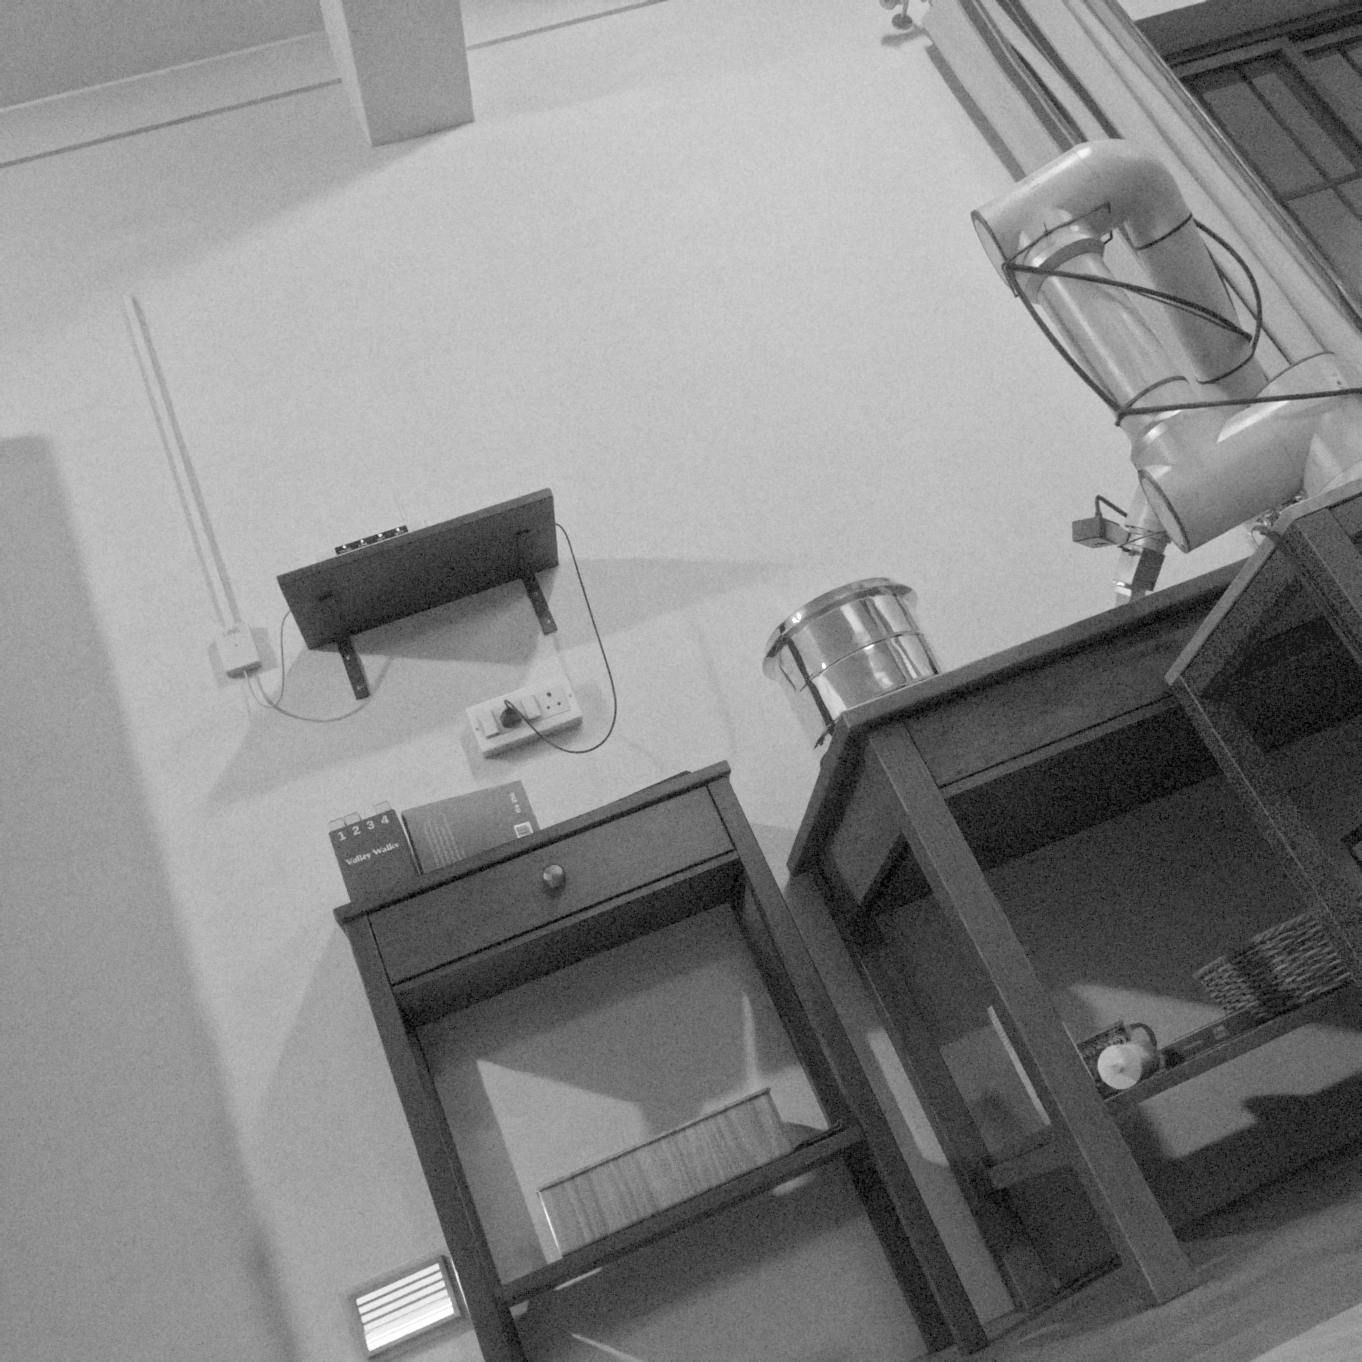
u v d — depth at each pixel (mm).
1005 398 2600
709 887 2001
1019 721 1660
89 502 2409
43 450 2452
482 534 2206
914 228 2777
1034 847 2129
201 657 2288
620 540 2424
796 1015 2020
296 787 2196
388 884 1890
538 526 2254
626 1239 1701
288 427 2497
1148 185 1682
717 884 2004
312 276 2653
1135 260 2581
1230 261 2584
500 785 2057
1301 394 1498
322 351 2576
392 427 2508
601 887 1890
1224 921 2168
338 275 2657
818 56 2983
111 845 2140
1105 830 2226
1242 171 2709
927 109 2927
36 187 2720
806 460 2517
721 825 1937
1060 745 1651
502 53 2943
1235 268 2577
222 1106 1979
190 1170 1939
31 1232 1895
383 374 2559
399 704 2267
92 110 2761
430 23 2610
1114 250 2618
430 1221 1924
